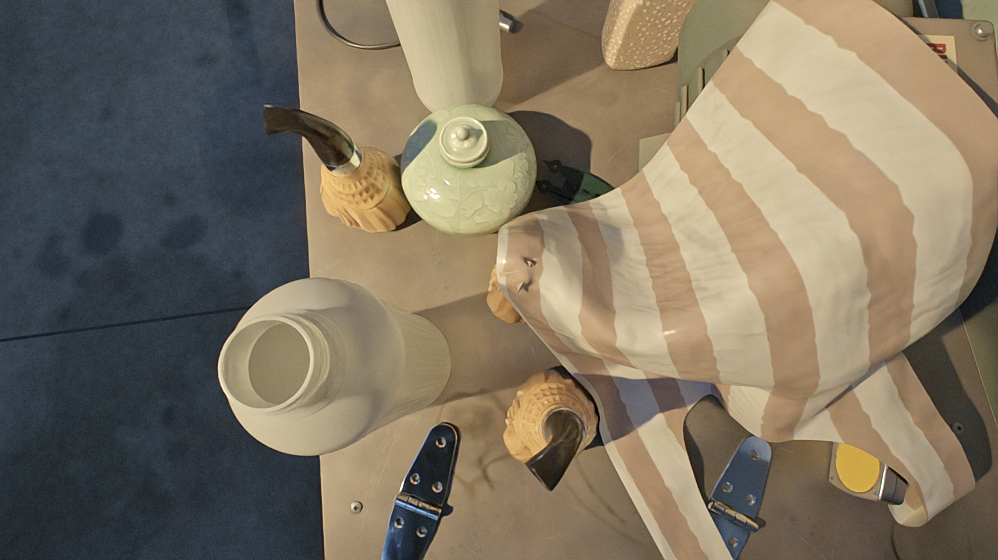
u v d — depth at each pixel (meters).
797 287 0.213
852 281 0.211
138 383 1.287
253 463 1.242
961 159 0.192
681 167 0.304
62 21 1.502
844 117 0.210
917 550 0.358
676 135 0.317
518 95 0.434
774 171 0.237
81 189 1.395
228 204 1.378
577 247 0.274
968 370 0.381
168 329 1.313
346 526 0.369
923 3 0.387
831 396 0.284
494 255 0.407
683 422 0.378
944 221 0.200
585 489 0.370
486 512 0.368
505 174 0.348
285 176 1.390
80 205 1.386
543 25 0.447
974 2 0.365
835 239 0.204
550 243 0.262
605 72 0.437
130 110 1.440
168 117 1.433
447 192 0.345
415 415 0.383
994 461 0.368
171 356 1.299
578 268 0.260
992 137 0.191
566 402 0.307
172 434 1.260
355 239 0.412
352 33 0.450
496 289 0.366
